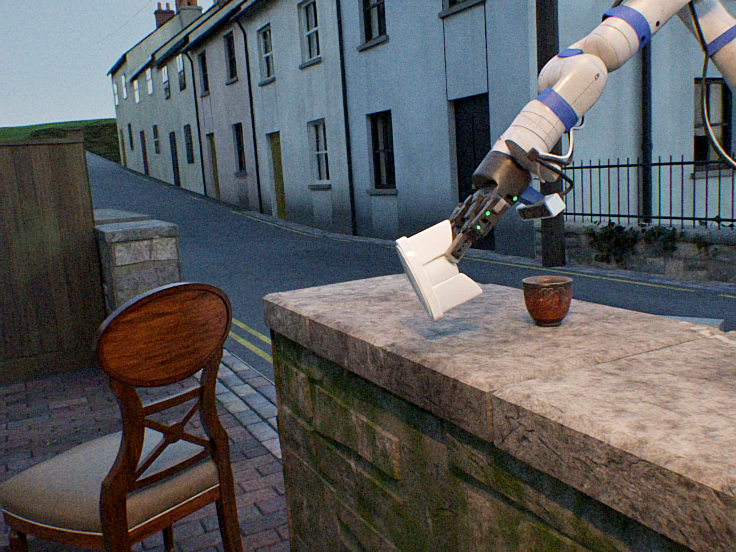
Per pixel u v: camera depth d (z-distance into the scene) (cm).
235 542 187.8
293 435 150.8
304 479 148.1
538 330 103.7
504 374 83.9
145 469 164.1
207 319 169.8
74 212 448.8
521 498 79.8
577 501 71.5
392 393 106.7
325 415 131.4
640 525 64.6
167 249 417.8
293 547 161.7
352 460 124.3
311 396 138.7
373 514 119.2
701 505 55.7
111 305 438.8
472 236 95.7
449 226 98.2
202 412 175.3
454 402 87.1
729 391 72.6
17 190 431.5
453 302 98.1
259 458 300.3
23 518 172.3
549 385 78.3
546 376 81.8
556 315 103.8
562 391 75.9
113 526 159.3
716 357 84.9
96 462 176.0
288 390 150.2
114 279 406.3
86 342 459.9
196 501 178.4
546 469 72.6
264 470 288.0
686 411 67.7
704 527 55.7
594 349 91.9
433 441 97.4
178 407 375.0
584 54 100.5
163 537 217.3
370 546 120.5
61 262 447.5
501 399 78.1
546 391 76.3
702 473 56.0
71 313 454.5
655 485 59.7
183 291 161.1
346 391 122.3
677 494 57.7
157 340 158.3
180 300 161.0
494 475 83.7
